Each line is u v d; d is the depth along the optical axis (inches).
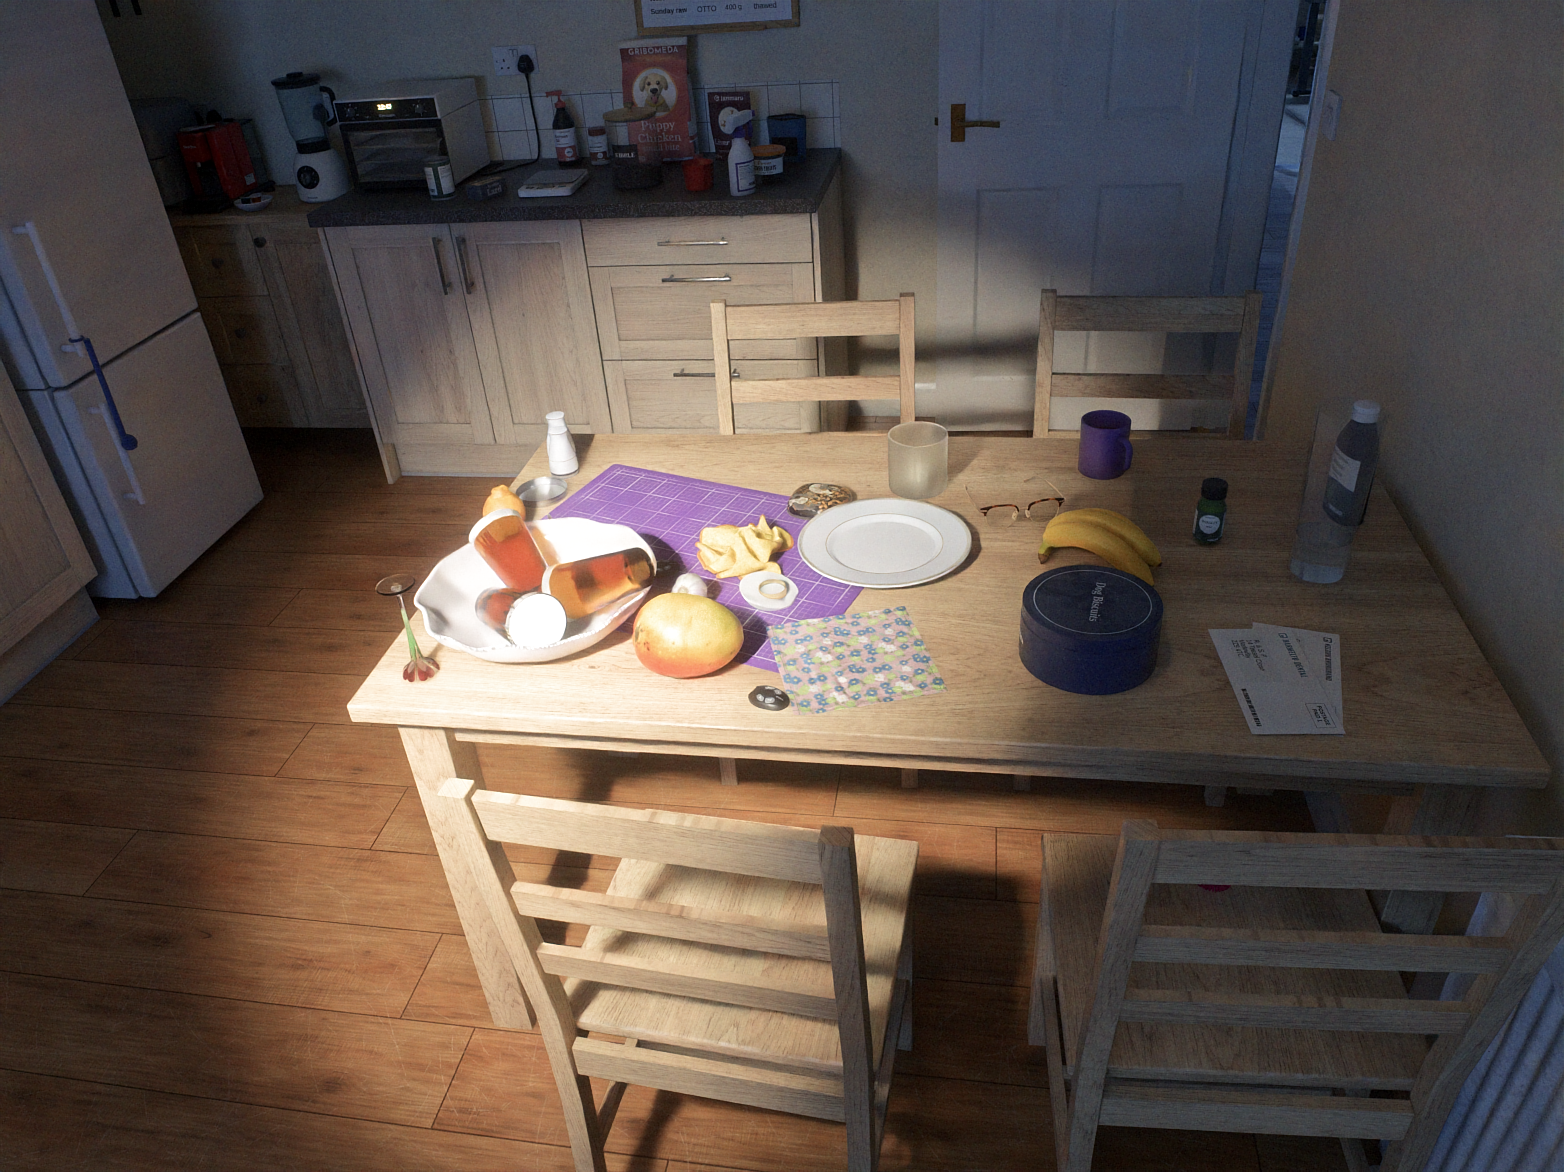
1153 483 74.77
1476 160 63.43
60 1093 74.94
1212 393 88.48
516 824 44.77
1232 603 62.67
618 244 126.25
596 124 141.49
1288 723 53.81
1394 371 75.46
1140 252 134.68
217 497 135.53
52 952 85.38
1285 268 100.87
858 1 129.27
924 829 90.28
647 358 133.32
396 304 135.14
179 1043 77.77
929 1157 67.48
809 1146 68.60
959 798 92.94
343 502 145.78
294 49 142.64
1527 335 56.99
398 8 137.88
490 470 148.60
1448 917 64.07
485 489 146.04
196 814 97.51
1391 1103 50.72
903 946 68.09
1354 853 39.46
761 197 120.11
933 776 95.35
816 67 133.90
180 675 115.42
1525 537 56.64
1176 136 127.05
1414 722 53.44
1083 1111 52.22
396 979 81.28
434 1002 79.38
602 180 132.00
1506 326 59.34
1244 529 69.14
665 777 97.54
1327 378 90.06
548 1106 72.03
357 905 87.51
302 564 132.96
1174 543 68.34
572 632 64.03
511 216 124.85
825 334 91.23
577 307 131.22
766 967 58.57
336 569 131.41
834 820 91.81
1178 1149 66.75
